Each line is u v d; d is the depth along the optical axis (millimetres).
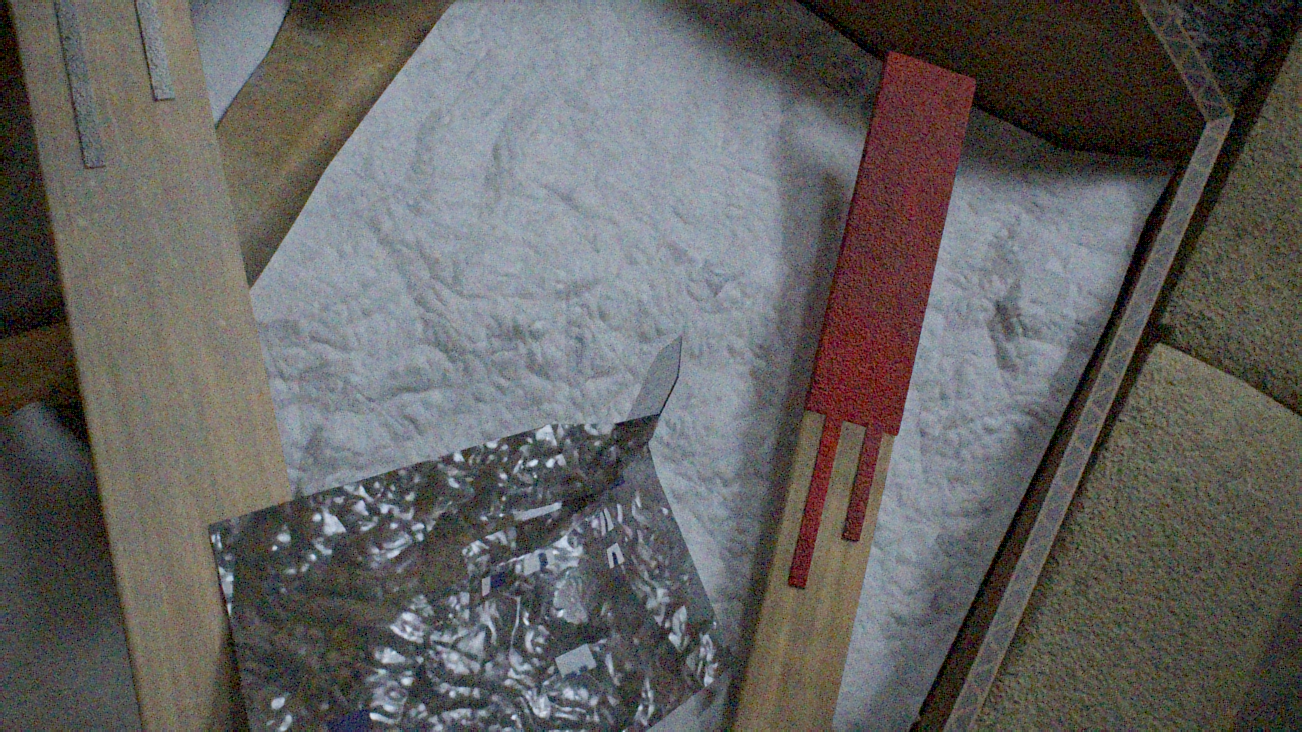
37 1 370
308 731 323
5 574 397
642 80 425
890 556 408
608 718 345
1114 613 473
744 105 435
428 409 385
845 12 459
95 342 352
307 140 414
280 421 375
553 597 347
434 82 406
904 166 409
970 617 406
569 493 349
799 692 387
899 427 401
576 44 422
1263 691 539
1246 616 473
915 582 407
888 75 411
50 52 367
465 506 344
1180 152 443
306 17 424
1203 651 470
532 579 346
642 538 375
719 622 399
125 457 347
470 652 335
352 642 332
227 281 363
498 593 341
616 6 432
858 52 459
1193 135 436
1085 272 423
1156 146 445
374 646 331
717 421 410
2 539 398
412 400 383
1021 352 418
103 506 343
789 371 416
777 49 448
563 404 398
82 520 409
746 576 402
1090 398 398
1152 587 475
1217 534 480
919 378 420
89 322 353
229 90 418
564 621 347
